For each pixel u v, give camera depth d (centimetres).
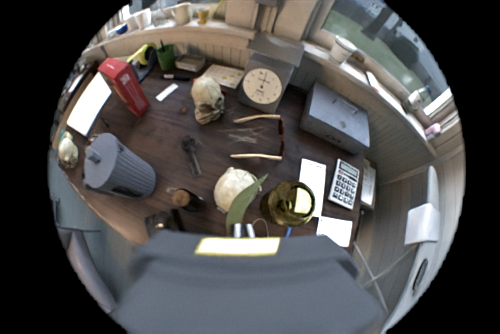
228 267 5.1
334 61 42.1
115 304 42.8
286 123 52.6
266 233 41.6
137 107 40.9
